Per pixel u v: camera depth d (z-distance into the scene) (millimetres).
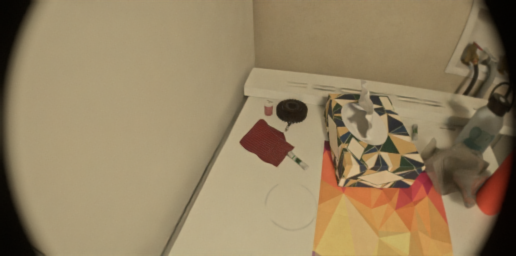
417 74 791
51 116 179
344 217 399
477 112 439
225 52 534
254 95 666
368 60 814
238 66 639
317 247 363
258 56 933
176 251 364
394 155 405
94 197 239
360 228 382
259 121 567
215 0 438
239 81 670
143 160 316
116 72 244
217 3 449
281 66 935
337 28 770
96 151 235
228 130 649
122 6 232
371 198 423
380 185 430
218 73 516
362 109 539
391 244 358
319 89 692
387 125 464
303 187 448
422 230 370
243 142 529
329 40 807
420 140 527
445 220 378
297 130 565
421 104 579
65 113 193
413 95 609
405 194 425
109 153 254
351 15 727
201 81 445
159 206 373
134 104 282
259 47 904
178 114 386
